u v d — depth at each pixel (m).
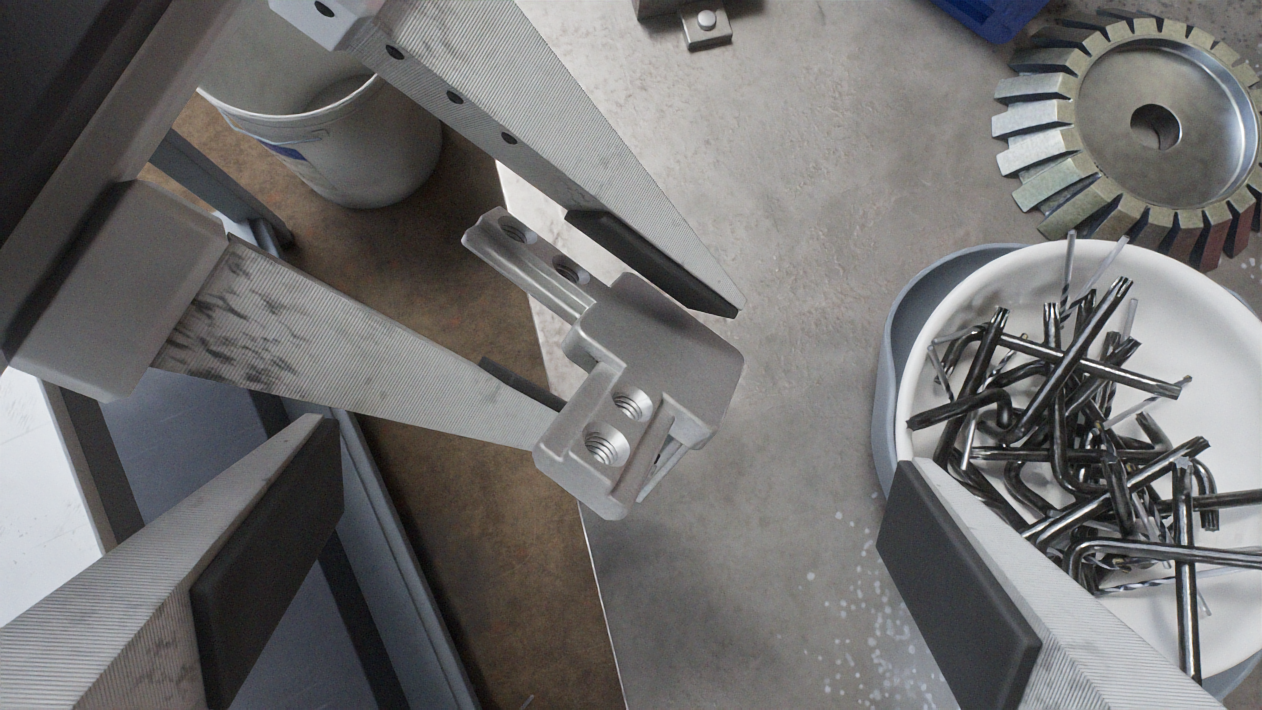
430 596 1.015
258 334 0.086
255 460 0.082
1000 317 0.288
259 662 0.867
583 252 0.339
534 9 0.362
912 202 0.354
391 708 0.898
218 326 0.084
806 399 0.331
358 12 0.084
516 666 1.116
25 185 0.068
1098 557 0.298
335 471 0.094
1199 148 0.353
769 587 0.314
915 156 0.359
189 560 0.065
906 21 0.373
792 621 0.311
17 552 0.414
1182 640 0.251
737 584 0.313
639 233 0.113
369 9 0.084
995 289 0.299
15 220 0.073
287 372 0.089
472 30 0.093
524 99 0.098
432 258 1.236
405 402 0.097
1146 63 0.360
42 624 0.057
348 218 1.242
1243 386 0.291
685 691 0.303
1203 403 0.302
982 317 0.307
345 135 0.973
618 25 0.363
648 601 0.309
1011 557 0.077
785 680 0.306
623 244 0.116
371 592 0.984
